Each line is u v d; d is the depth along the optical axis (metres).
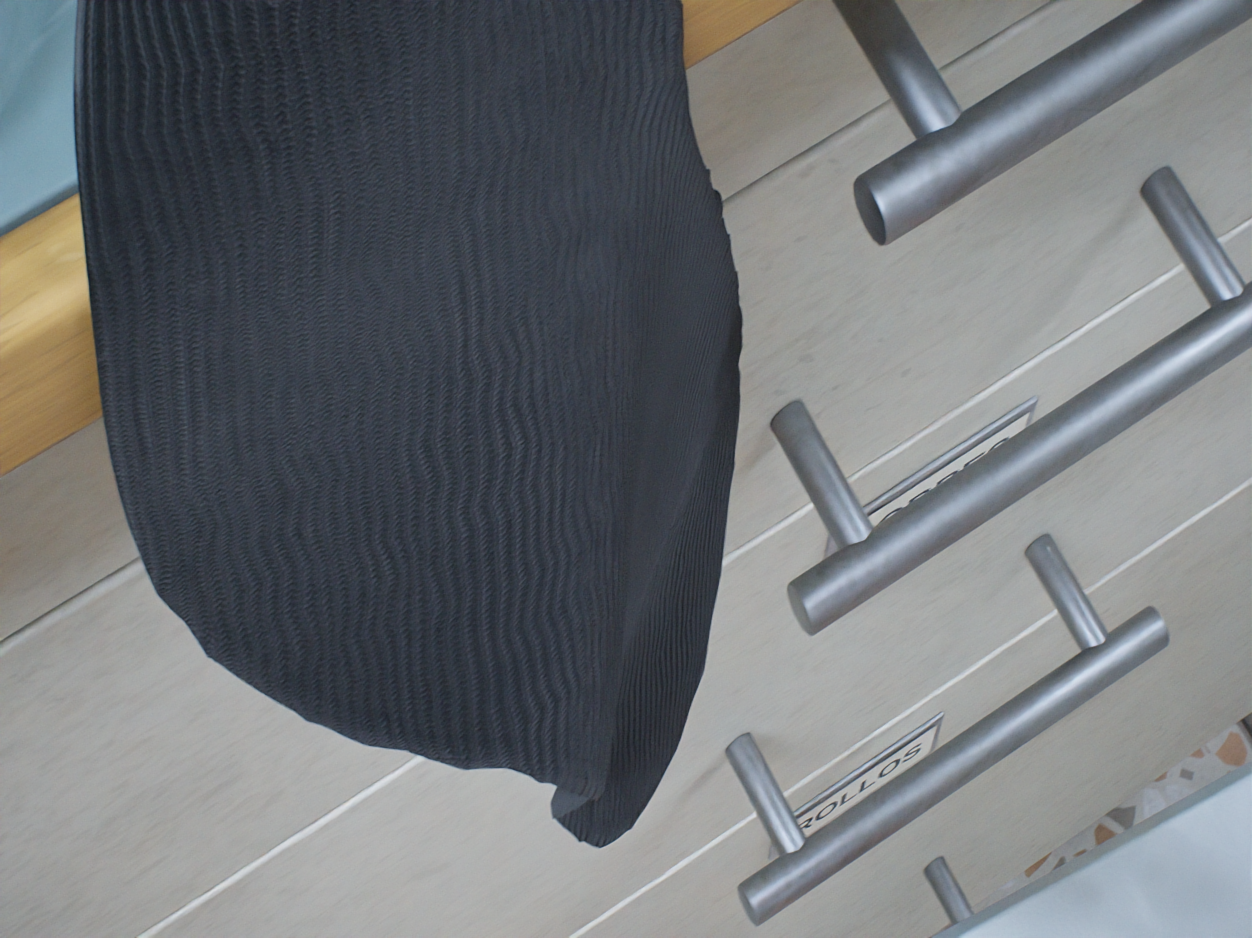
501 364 0.403
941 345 0.695
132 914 0.665
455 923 0.809
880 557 0.650
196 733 0.610
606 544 0.438
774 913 0.816
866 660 0.850
